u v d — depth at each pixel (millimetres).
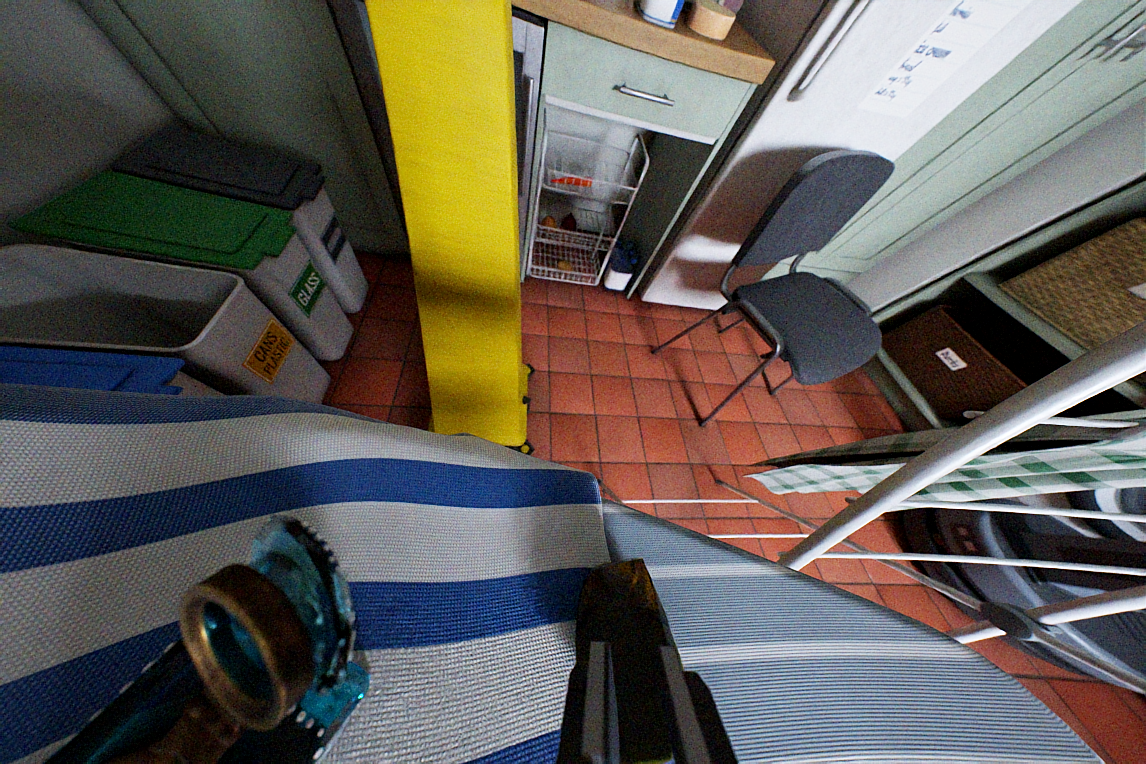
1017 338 1500
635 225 1546
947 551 1080
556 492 172
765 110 879
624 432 1178
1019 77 1003
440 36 236
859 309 1081
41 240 704
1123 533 1078
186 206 716
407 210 336
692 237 1215
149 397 164
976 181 1252
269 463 152
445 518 156
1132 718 1074
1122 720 1064
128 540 133
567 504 169
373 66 816
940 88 883
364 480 157
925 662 175
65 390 162
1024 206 1259
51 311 655
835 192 929
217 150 825
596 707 81
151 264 653
